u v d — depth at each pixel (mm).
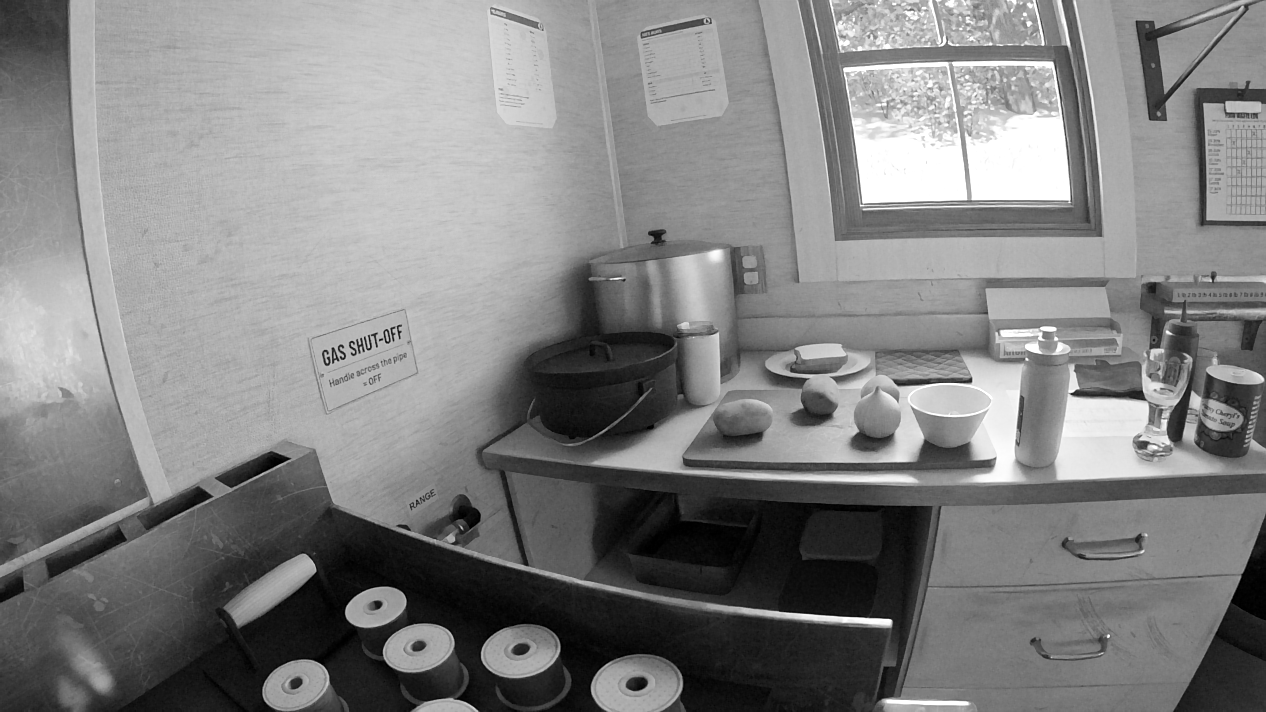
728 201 1307
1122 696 532
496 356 1012
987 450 628
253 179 558
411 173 813
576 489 1180
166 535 373
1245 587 585
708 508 1356
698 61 1235
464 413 931
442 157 874
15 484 287
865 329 1201
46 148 309
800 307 1297
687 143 1310
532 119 1100
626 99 1345
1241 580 593
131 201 408
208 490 451
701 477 756
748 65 1187
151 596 344
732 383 1125
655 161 1360
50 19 285
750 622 343
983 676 650
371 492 737
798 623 327
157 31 397
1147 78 739
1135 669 517
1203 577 449
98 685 274
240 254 551
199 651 377
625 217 1437
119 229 398
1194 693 518
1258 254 693
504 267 1034
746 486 729
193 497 458
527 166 1092
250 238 563
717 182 1305
